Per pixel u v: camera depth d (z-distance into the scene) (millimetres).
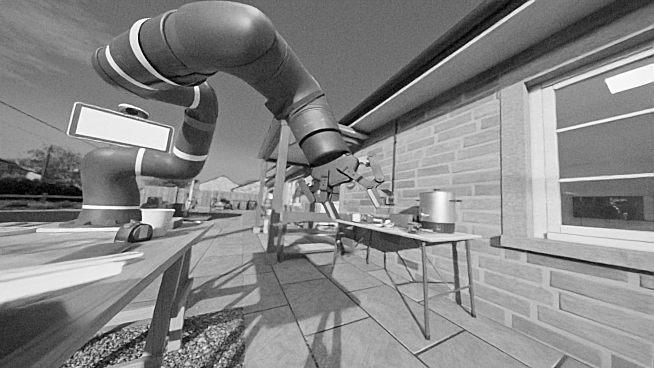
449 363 779
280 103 271
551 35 1037
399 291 1438
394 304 1236
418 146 1763
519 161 1091
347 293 1357
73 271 93
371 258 2160
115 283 238
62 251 353
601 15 893
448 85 1492
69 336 147
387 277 1715
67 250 361
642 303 718
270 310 1091
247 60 199
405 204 1814
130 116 654
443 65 1290
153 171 623
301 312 1089
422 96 1654
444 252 1419
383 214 2073
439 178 1533
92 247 359
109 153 551
